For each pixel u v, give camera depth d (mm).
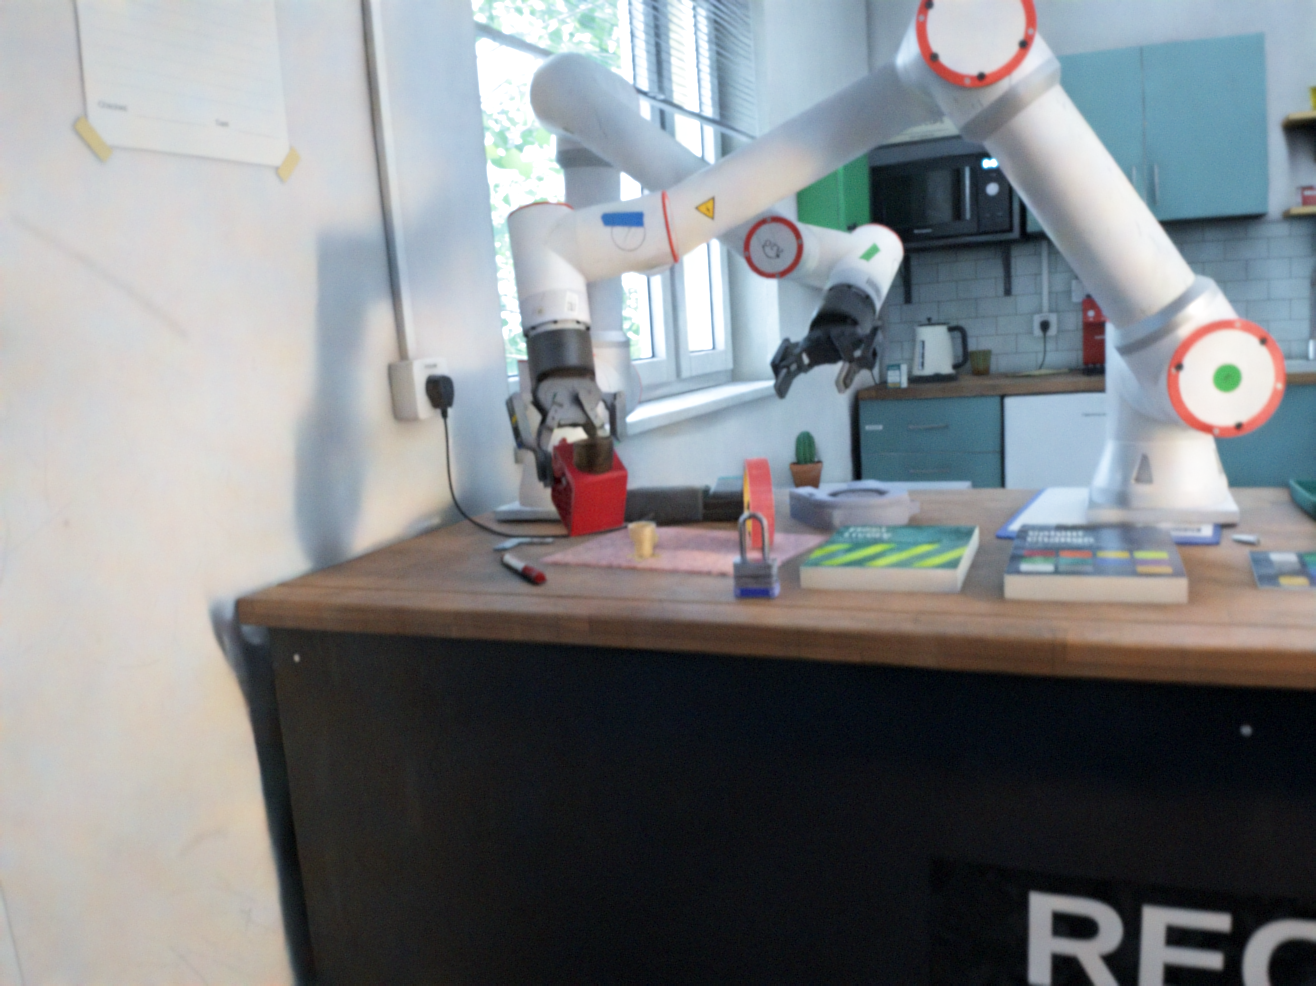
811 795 995
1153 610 892
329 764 1242
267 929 1312
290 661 1237
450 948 1217
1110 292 1084
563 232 1172
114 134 1098
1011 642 852
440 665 1148
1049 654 842
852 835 986
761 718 1002
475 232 1723
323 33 1393
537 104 1482
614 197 1615
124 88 1107
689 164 1414
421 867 1213
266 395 1308
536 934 1162
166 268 1169
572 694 1085
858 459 4192
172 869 1179
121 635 1119
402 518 1552
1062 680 882
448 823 1184
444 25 1641
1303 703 809
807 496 1362
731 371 3315
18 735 1009
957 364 4005
